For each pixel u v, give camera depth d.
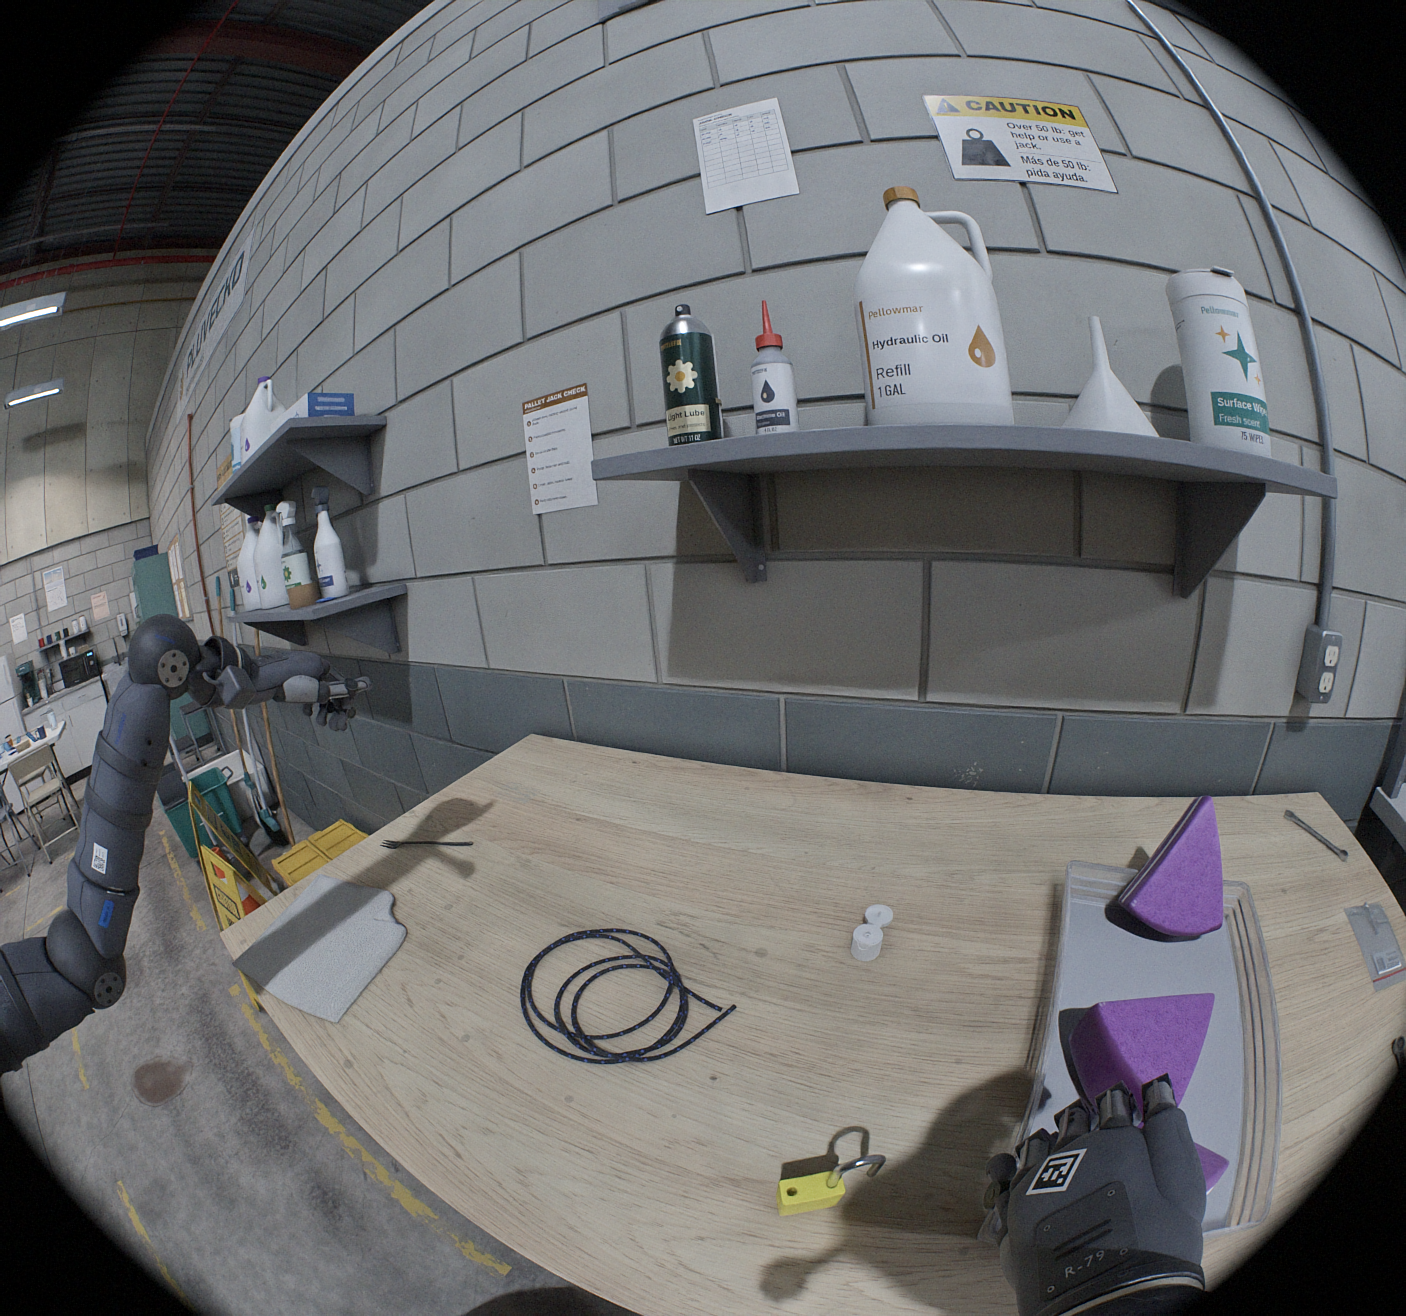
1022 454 0.355
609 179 0.569
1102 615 0.496
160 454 2.507
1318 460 0.249
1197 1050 0.141
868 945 0.387
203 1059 0.690
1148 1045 0.169
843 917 0.453
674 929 0.465
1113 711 0.522
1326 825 0.265
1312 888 0.210
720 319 0.593
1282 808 0.349
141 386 2.722
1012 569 0.538
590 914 0.492
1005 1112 0.210
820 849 0.565
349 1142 0.651
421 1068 0.290
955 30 0.234
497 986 0.391
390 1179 0.586
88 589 2.637
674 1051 0.322
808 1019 0.342
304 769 1.835
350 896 0.493
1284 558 0.328
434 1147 0.218
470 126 0.606
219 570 1.865
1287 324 0.204
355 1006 0.341
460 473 0.880
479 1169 0.208
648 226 0.579
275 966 0.359
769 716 0.748
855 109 0.390
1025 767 0.595
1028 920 0.387
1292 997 0.130
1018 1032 0.274
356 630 1.017
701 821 0.649
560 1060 0.316
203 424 1.650
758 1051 0.318
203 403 1.615
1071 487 0.473
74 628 2.436
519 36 0.466
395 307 0.831
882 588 0.621
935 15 0.227
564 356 0.707
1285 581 0.337
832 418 0.580
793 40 0.349
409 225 0.750
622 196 0.574
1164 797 0.489
